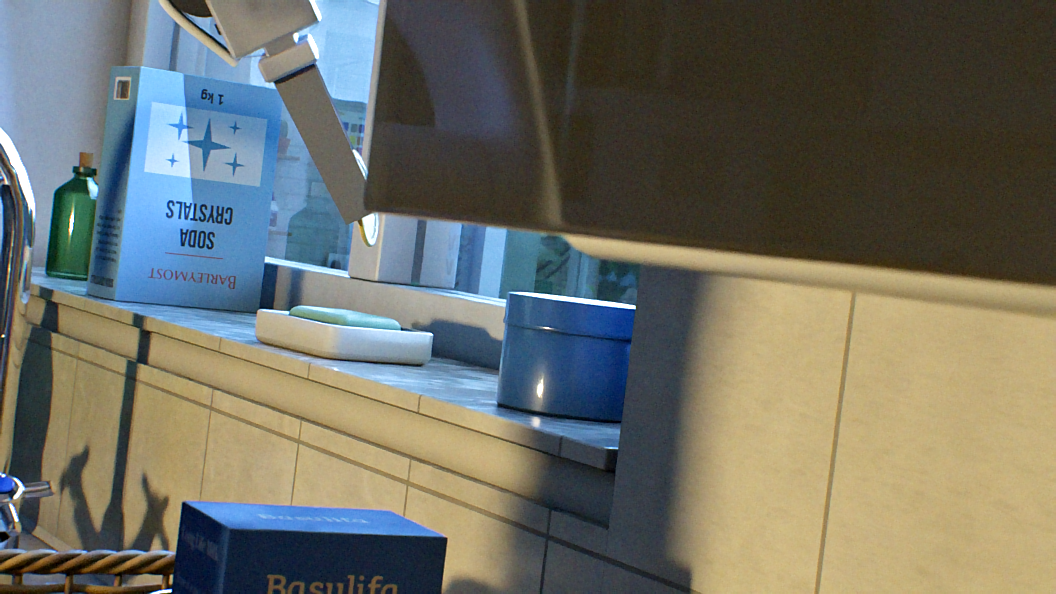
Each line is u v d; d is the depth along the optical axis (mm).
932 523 708
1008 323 684
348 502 1133
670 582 846
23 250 1350
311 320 1261
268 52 979
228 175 1647
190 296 1638
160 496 1404
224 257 1652
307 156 9326
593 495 922
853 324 755
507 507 974
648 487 867
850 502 748
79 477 1567
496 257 4618
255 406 1267
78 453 1575
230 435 1300
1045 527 661
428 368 1267
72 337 1638
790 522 778
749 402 808
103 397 1534
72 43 2078
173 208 1622
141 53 2060
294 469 1204
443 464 1055
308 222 9358
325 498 1161
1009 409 680
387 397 1104
